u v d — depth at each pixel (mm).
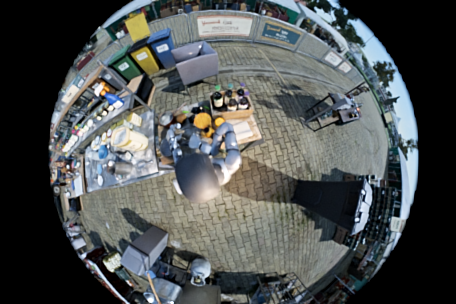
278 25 1460
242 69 1913
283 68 2152
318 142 1859
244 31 1726
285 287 810
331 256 1446
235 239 1348
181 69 1028
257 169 1577
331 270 1334
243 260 1279
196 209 1363
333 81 2736
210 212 1383
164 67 1606
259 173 1571
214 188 224
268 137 1687
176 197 1350
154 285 417
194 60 989
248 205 1470
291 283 1031
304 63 2502
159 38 867
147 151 665
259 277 1214
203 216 1359
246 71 1915
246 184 1520
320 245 1481
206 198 214
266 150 1644
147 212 1219
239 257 1288
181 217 1306
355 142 2243
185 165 210
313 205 1055
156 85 1595
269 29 1642
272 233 1431
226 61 1910
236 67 1899
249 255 1312
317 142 1851
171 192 1351
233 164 403
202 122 574
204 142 496
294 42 2040
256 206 1482
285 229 1468
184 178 198
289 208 1541
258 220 1447
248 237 1378
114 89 1321
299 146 1753
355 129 2392
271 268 1283
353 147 2159
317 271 1314
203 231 1312
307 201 1190
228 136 445
